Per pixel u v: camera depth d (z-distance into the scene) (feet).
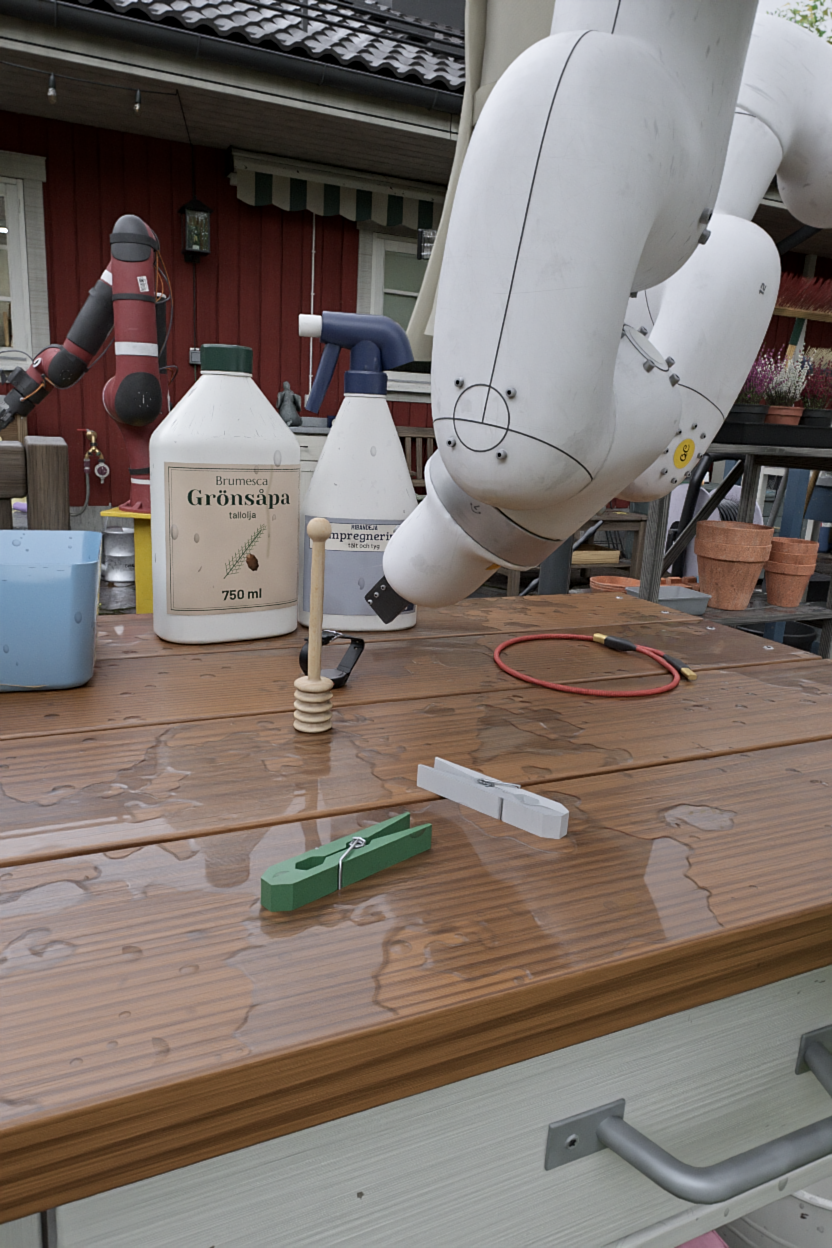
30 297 15.432
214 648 1.906
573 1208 1.060
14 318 15.475
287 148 15.922
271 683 1.681
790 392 7.009
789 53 1.595
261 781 1.233
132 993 0.775
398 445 2.075
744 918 0.947
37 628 1.515
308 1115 0.742
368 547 2.063
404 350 2.019
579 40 0.946
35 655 1.529
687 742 1.477
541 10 3.508
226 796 1.180
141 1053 0.704
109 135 15.364
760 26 1.597
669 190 1.000
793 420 7.009
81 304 15.830
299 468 1.983
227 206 16.466
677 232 1.085
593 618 2.404
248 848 1.043
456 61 17.389
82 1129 0.654
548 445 1.044
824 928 0.993
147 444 7.930
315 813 1.148
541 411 1.025
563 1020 0.847
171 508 1.839
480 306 1.031
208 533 1.867
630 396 1.125
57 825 1.075
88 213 15.523
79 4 12.159
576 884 0.999
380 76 13.671
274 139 15.435
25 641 1.515
